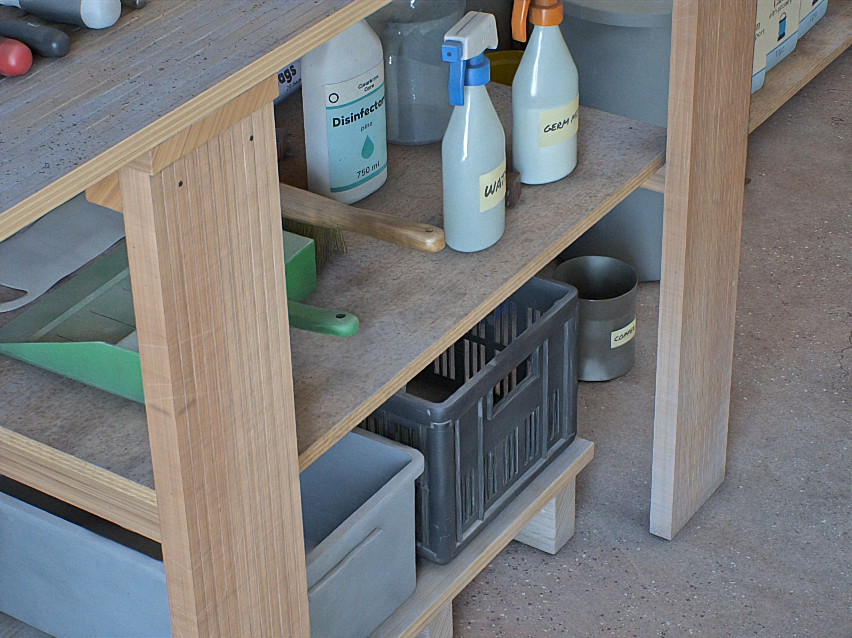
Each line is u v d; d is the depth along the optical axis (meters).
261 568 1.663
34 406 1.803
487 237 2.003
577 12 2.693
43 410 1.797
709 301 2.309
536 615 2.316
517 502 2.292
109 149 1.345
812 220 3.045
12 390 1.825
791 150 3.231
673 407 2.322
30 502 2.189
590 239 2.893
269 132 1.499
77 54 1.467
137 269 1.448
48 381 1.835
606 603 2.330
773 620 2.299
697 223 2.217
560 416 2.334
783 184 3.140
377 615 2.109
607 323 2.658
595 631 2.291
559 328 2.266
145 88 1.418
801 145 3.245
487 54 3.084
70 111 1.391
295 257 1.908
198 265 1.473
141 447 1.747
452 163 1.957
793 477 2.521
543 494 2.307
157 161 1.391
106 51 1.470
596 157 2.166
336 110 2.027
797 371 2.713
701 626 2.294
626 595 2.341
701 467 2.437
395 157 2.177
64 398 1.812
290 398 1.627
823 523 2.443
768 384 2.690
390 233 1.911
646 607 2.323
